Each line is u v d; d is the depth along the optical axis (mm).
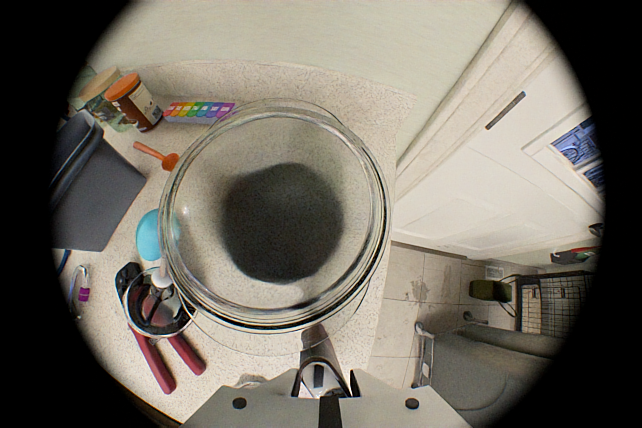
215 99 322
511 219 502
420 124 307
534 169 274
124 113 208
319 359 92
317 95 289
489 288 880
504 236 660
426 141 317
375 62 224
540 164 254
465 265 1147
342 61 235
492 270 1143
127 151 249
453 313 991
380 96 261
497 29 112
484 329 703
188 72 261
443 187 470
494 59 141
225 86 293
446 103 233
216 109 276
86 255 160
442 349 660
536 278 1134
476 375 417
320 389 80
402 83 243
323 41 210
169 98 319
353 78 245
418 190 524
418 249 1158
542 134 197
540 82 137
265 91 298
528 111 183
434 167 394
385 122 308
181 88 301
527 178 307
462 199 502
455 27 139
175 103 278
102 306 140
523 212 436
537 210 395
